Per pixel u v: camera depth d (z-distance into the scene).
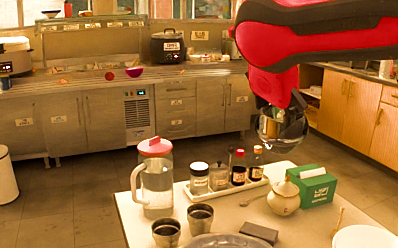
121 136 2.743
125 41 3.010
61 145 2.555
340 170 2.665
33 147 2.539
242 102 3.140
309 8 0.264
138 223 0.840
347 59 0.263
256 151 1.022
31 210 2.028
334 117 3.081
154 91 2.756
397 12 0.197
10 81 2.085
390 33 0.213
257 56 0.343
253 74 0.566
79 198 2.220
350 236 0.693
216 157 2.945
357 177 2.529
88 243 1.752
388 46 0.221
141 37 3.057
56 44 2.760
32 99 2.401
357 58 0.254
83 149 2.646
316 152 3.050
